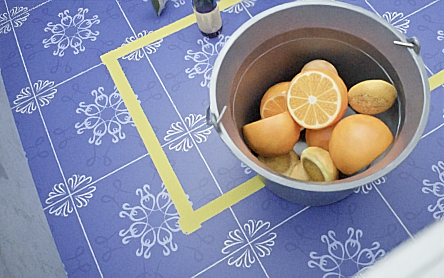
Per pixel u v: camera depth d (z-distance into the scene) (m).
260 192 0.774
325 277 0.705
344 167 0.638
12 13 0.988
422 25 0.937
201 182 0.786
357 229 0.740
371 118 0.644
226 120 0.609
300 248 0.728
